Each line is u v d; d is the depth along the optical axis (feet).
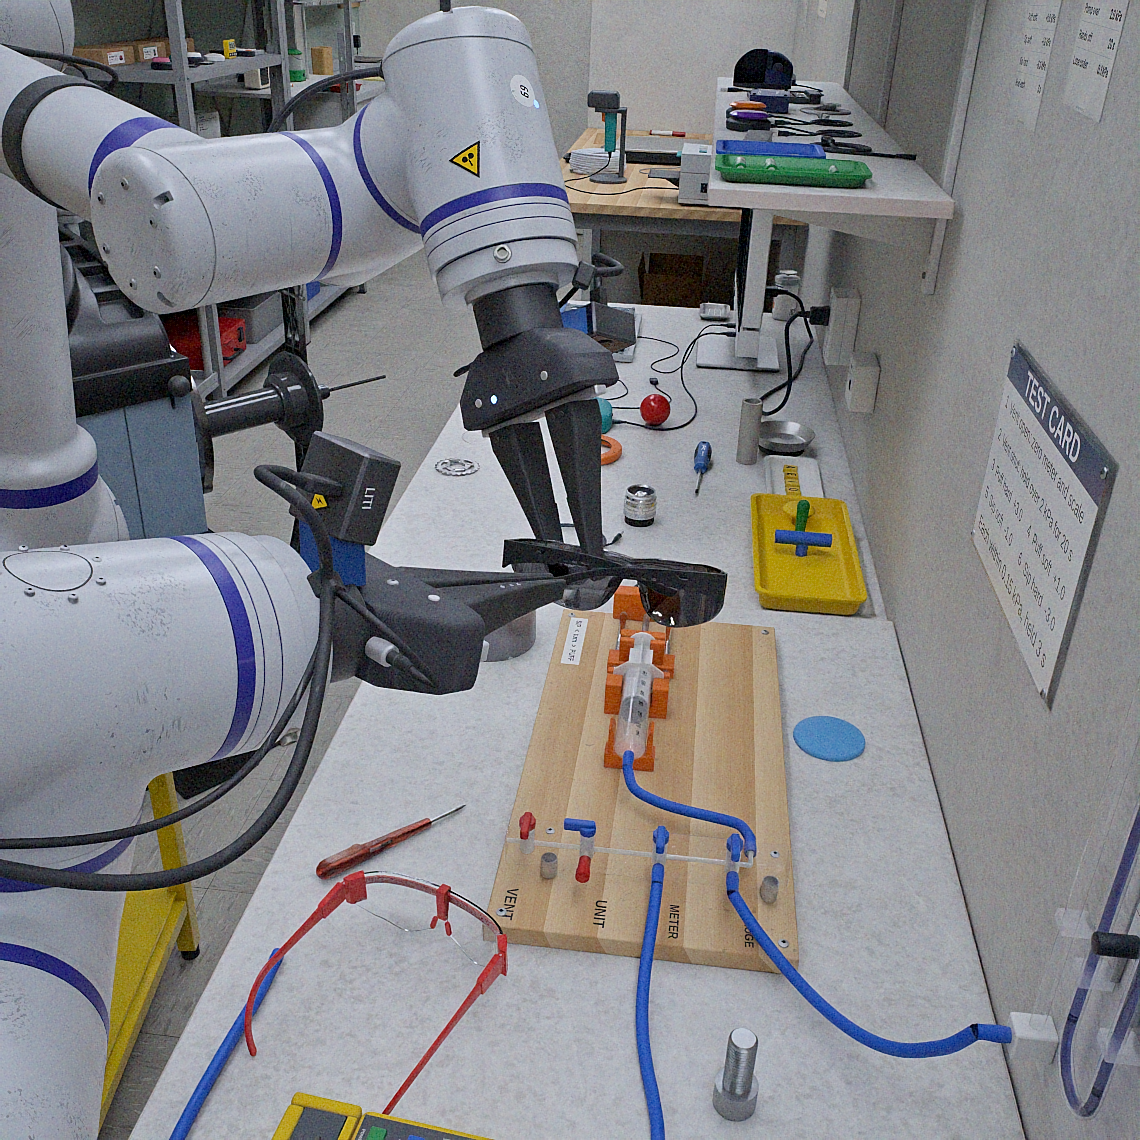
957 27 4.306
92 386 6.090
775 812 3.405
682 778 3.533
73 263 6.604
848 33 7.946
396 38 2.351
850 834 3.417
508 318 2.376
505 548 2.382
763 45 13.680
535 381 2.359
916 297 4.666
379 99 2.471
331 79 2.592
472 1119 2.535
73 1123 1.267
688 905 3.055
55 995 1.361
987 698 3.155
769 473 5.886
